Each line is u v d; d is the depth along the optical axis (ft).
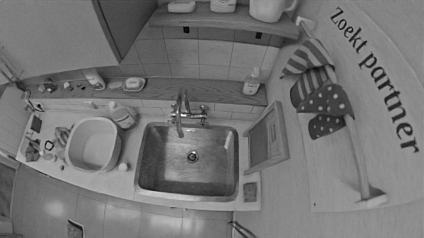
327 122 0.896
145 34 1.952
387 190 0.463
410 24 0.312
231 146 3.213
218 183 3.399
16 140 2.361
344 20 0.765
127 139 2.859
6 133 1.981
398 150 0.442
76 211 4.286
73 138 2.385
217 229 4.649
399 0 0.319
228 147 3.620
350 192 0.726
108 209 4.576
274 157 1.890
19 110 2.471
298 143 1.578
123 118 2.519
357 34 0.677
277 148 1.905
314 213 1.108
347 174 0.785
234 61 2.407
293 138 1.700
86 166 2.492
